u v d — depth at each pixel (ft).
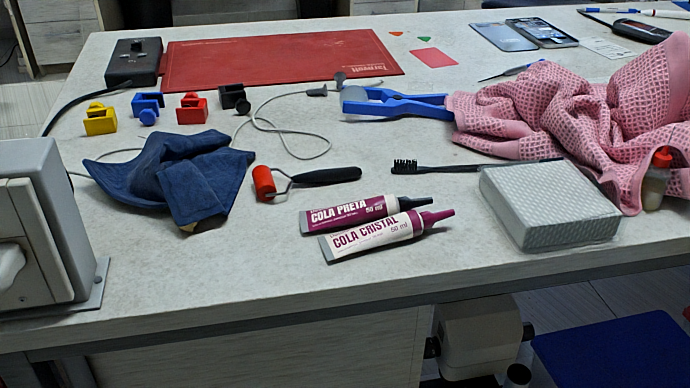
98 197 1.958
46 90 8.821
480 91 2.527
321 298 1.614
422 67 2.952
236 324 1.699
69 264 1.444
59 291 1.449
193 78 2.787
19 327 1.465
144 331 1.547
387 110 2.403
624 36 3.399
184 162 1.889
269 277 1.633
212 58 3.009
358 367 2.134
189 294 1.573
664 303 5.082
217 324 1.682
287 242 1.764
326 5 10.449
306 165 2.141
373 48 3.146
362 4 9.615
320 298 1.613
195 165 2.077
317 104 2.577
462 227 1.832
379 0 9.635
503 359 2.839
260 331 1.906
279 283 1.613
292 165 2.140
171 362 1.907
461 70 2.923
